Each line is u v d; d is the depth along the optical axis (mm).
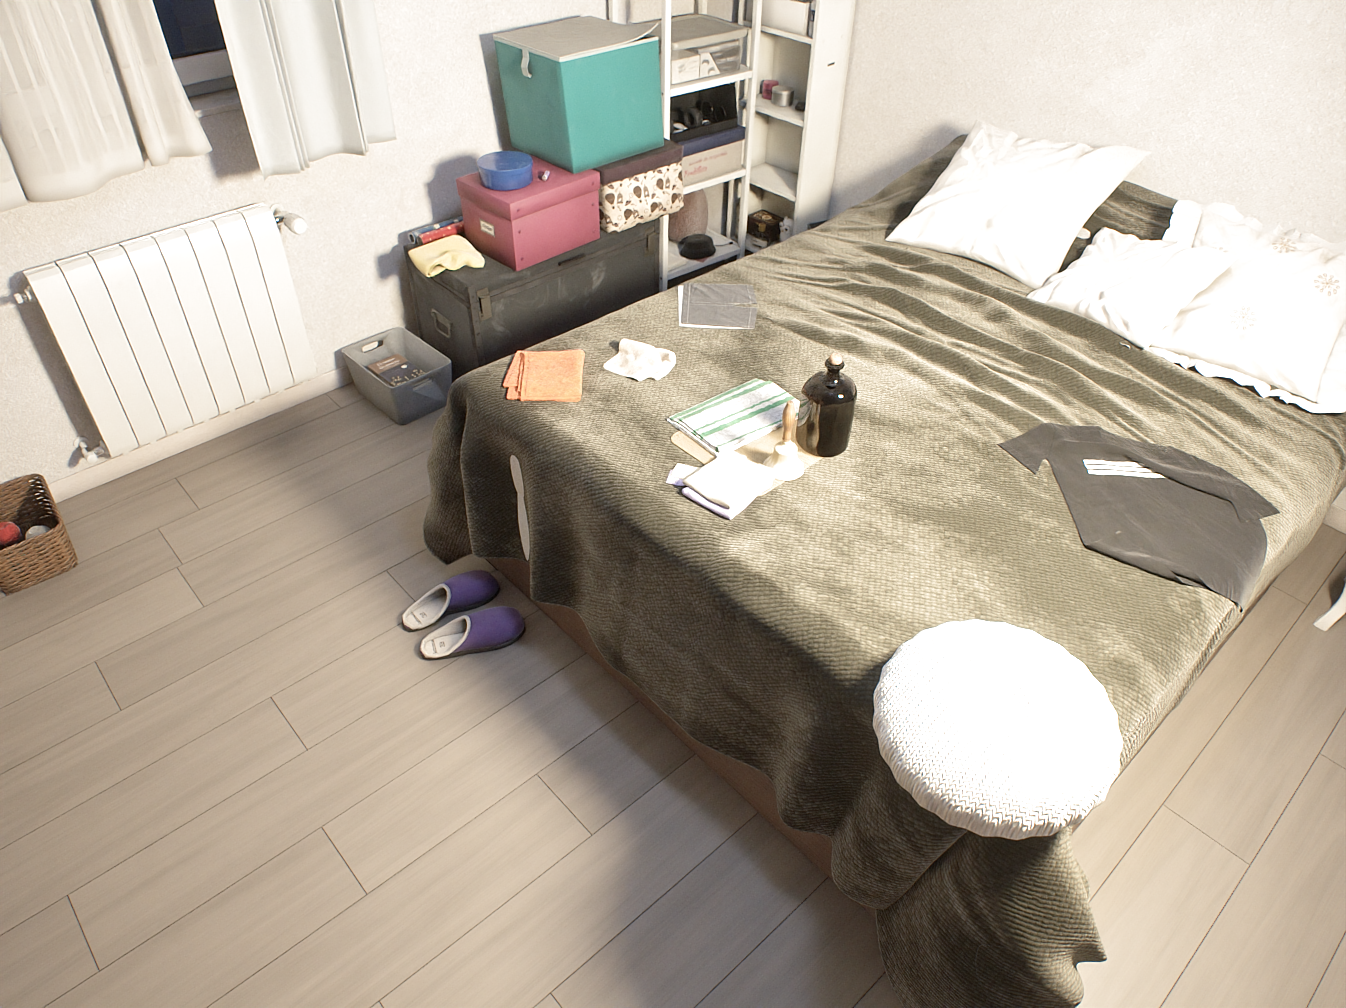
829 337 2204
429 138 2874
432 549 2397
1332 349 2073
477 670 2191
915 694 1316
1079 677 1323
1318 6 2121
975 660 1342
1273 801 1941
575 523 1936
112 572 2418
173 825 1867
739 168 3426
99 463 2659
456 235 2852
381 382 2844
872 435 1925
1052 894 1309
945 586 1592
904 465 1848
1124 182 2601
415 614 2300
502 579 2422
